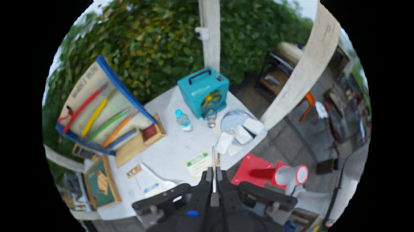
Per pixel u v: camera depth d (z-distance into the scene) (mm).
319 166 863
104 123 372
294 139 1239
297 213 454
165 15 361
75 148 313
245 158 1201
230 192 64
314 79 198
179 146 599
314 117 1152
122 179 491
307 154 1086
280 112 445
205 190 75
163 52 625
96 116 287
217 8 362
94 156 536
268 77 1565
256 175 903
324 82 1928
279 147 1221
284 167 529
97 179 440
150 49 531
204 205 52
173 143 609
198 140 610
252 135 598
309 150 1113
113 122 424
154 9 305
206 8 348
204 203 54
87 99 208
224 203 52
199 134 626
